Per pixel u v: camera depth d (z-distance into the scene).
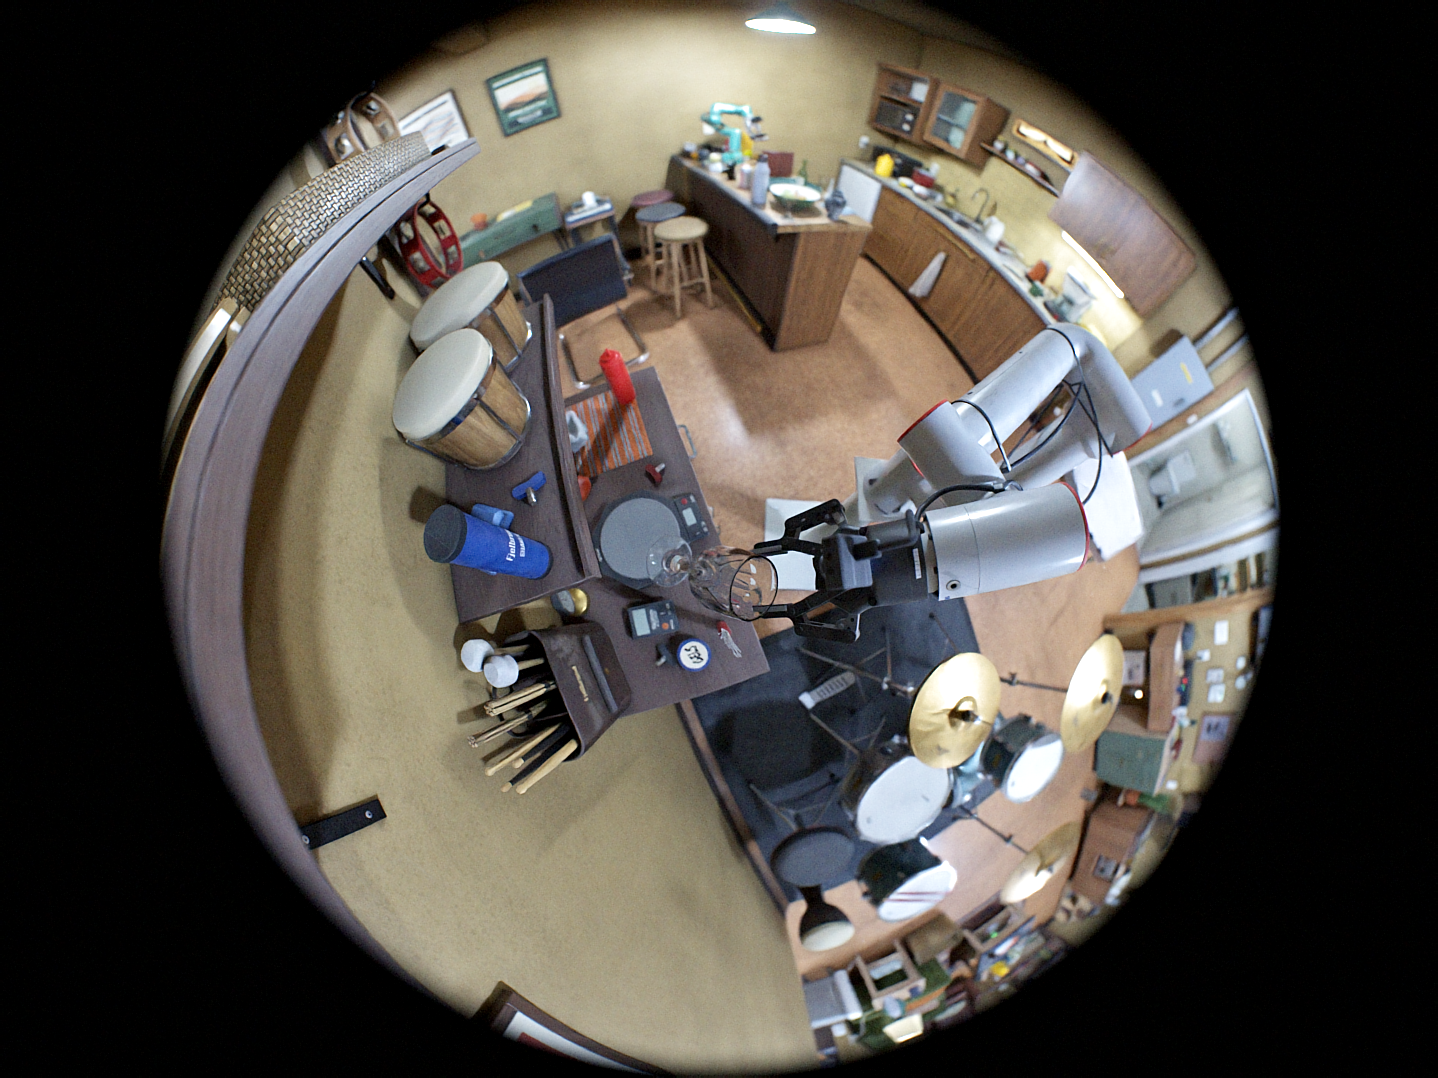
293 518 0.123
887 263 2.010
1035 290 0.978
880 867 0.746
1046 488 0.173
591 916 0.207
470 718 0.287
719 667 0.640
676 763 0.950
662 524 0.695
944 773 0.698
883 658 1.411
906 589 0.225
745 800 1.229
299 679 0.087
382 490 0.264
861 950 0.731
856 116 1.079
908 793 0.690
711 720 1.352
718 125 1.038
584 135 1.013
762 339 1.930
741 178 1.071
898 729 1.304
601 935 0.184
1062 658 1.321
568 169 1.238
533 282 1.053
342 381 0.193
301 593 0.119
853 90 0.809
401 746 0.167
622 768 0.599
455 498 0.394
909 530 0.172
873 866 0.778
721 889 0.613
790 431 1.740
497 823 0.218
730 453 1.706
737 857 0.940
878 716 1.331
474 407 0.289
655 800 0.651
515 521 0.384
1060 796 0.963
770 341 1.859
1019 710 1.263
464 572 0.365
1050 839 0.350
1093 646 0.453
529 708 0.370
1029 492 0.182
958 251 1.328
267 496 0.091
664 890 0.399
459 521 0.209
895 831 0.647
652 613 0.650
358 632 0.178
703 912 0.436
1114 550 0.640
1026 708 1.260
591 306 1.411
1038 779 0.480
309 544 0.140
